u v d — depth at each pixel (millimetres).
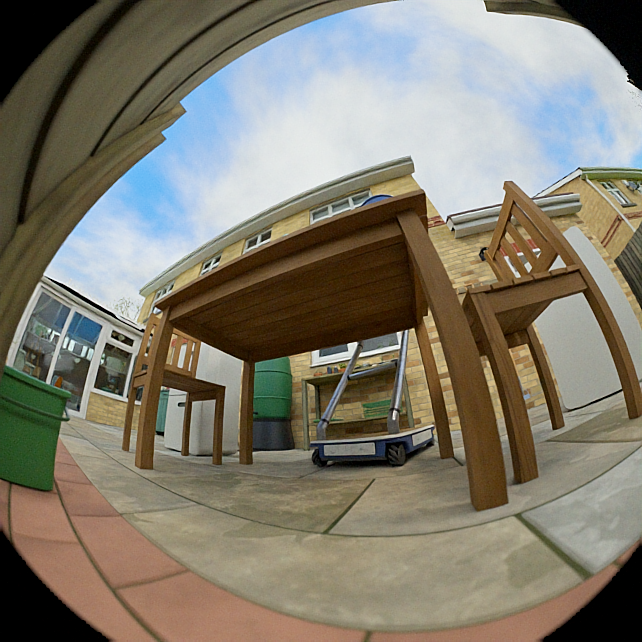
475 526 185
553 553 64
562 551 59
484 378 319
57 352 2219
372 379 2601
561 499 138
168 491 386
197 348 1471
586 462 180
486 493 233
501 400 363
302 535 253
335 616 81
